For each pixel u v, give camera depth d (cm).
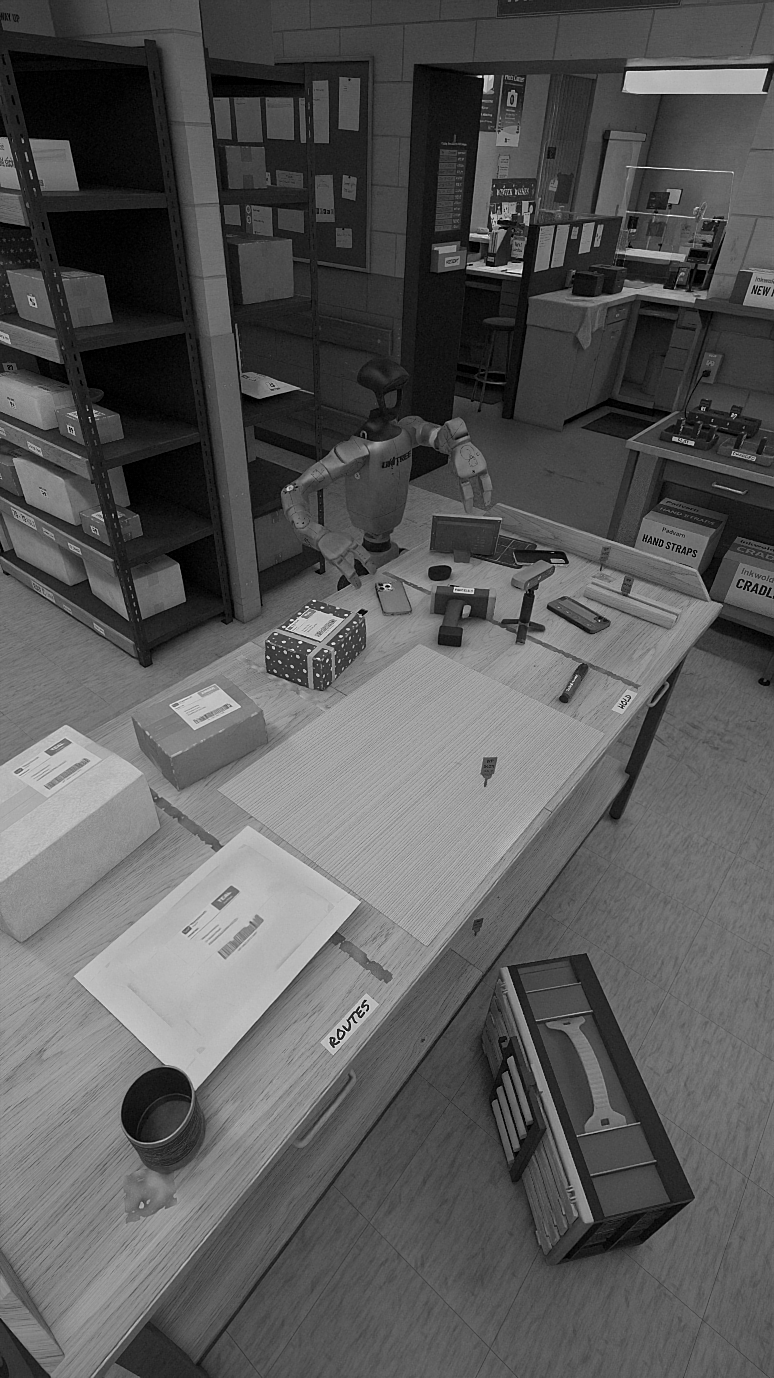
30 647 296.1
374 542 212.3
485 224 697.8
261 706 139.8
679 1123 159.2
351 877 107.9
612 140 826.0
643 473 481.2
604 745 134.1
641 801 237.8
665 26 252.2
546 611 172.2
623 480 288.5
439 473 468.4
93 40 208.1
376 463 190.0
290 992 93.2
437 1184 148.3
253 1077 84.6
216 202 219.2
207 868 104.6
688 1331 131.1
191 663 291.0
